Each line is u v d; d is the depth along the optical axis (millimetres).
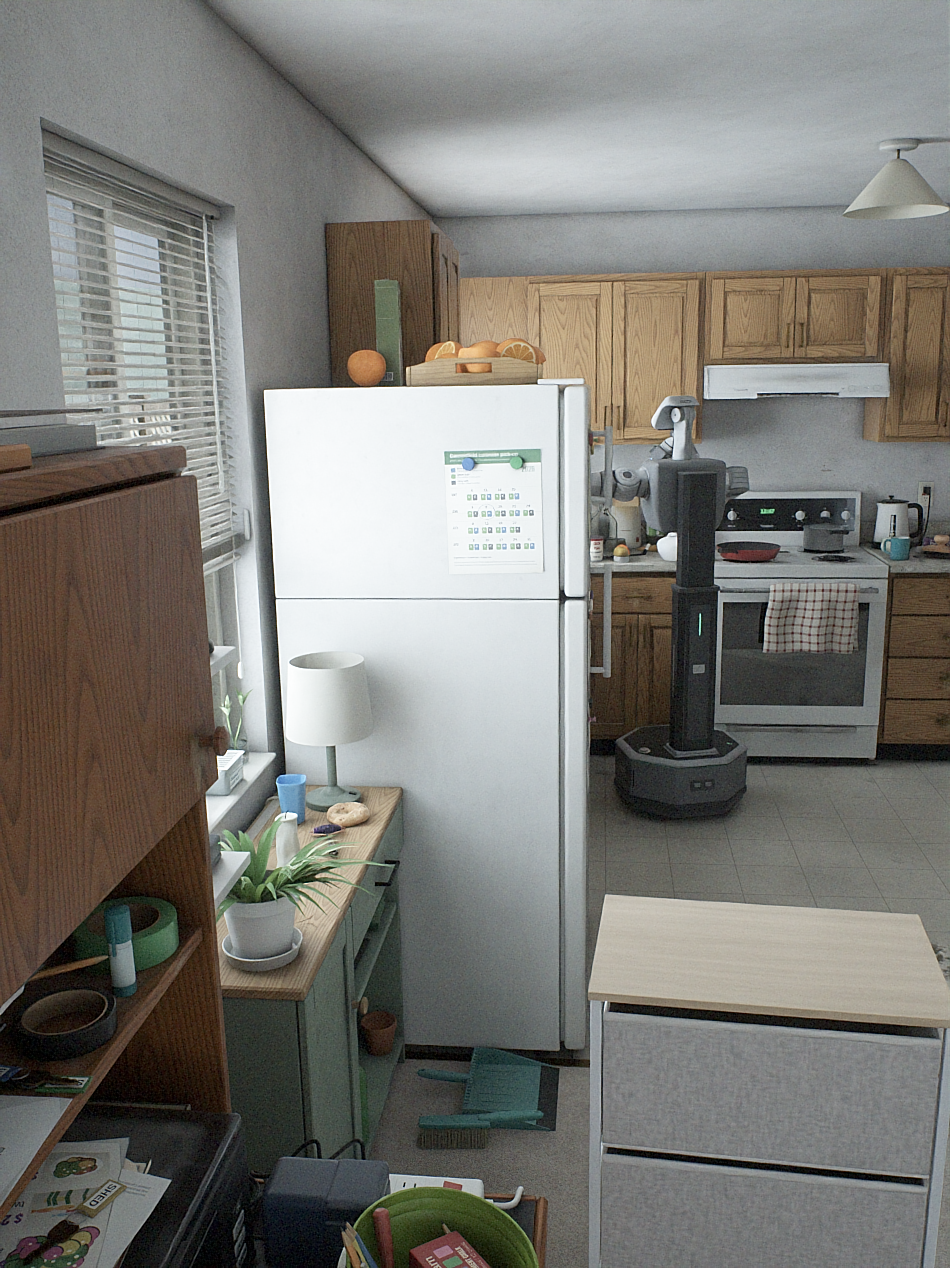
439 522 2517
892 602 4717
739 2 2231
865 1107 1365
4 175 1456
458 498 2499
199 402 2339
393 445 2490
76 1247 941
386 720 2637
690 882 3791
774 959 1467
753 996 1380
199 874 1236
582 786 2621
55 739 852
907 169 3560
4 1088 954
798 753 4871
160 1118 1159
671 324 4830
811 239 4991
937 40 2495
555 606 2532
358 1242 1062
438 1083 2724
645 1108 1423
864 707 4784
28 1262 922
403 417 2473
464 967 2760
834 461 5196
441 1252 1081
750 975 1429
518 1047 2794
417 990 2788
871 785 4652
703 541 4120
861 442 5164
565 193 4527
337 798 2537
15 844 793
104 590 935
